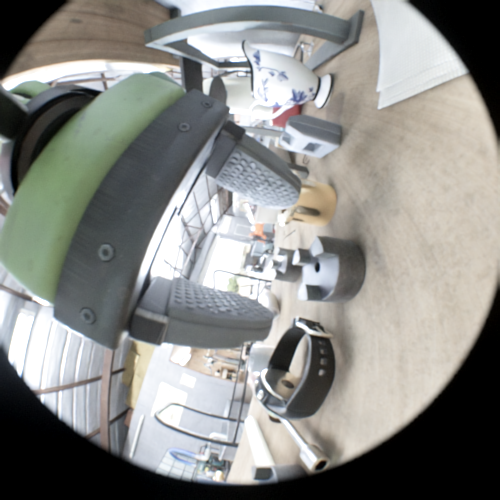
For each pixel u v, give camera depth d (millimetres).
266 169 59
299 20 54
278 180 62
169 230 54
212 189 8102
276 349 91
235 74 4981
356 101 76
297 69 107
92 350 927
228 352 4591
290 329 95
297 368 80
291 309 151
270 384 54
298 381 59
